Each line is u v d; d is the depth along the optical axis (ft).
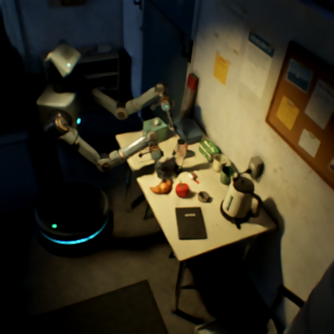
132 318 7.597
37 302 7.719
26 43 11.283
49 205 8.195
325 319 3.381
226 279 8.423
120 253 8.724
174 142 8.053
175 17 8.470
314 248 5.823
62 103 6.102
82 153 6.346
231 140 7.418
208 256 8.836
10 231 8.954
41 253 8.573
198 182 7.150
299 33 5.056
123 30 12.253
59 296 7.848
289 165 5.915
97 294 7.941
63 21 11.299
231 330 7.341
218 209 6.742
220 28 6.833
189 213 6.574
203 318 7.722
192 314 7.768
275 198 6.483
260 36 5.833
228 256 8.773
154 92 7.112
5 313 7.506
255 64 6.115
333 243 5.400
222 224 6.496
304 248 6.056
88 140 11.638
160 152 6.760
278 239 6.694
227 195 6.444
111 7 11.617
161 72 10.040
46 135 6.548
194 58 8.065
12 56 12.455
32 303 7.696
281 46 5.444
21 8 10.575
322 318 3.441
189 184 7.154
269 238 6.964
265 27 5.674
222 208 6.668
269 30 5.605
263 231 6.465
